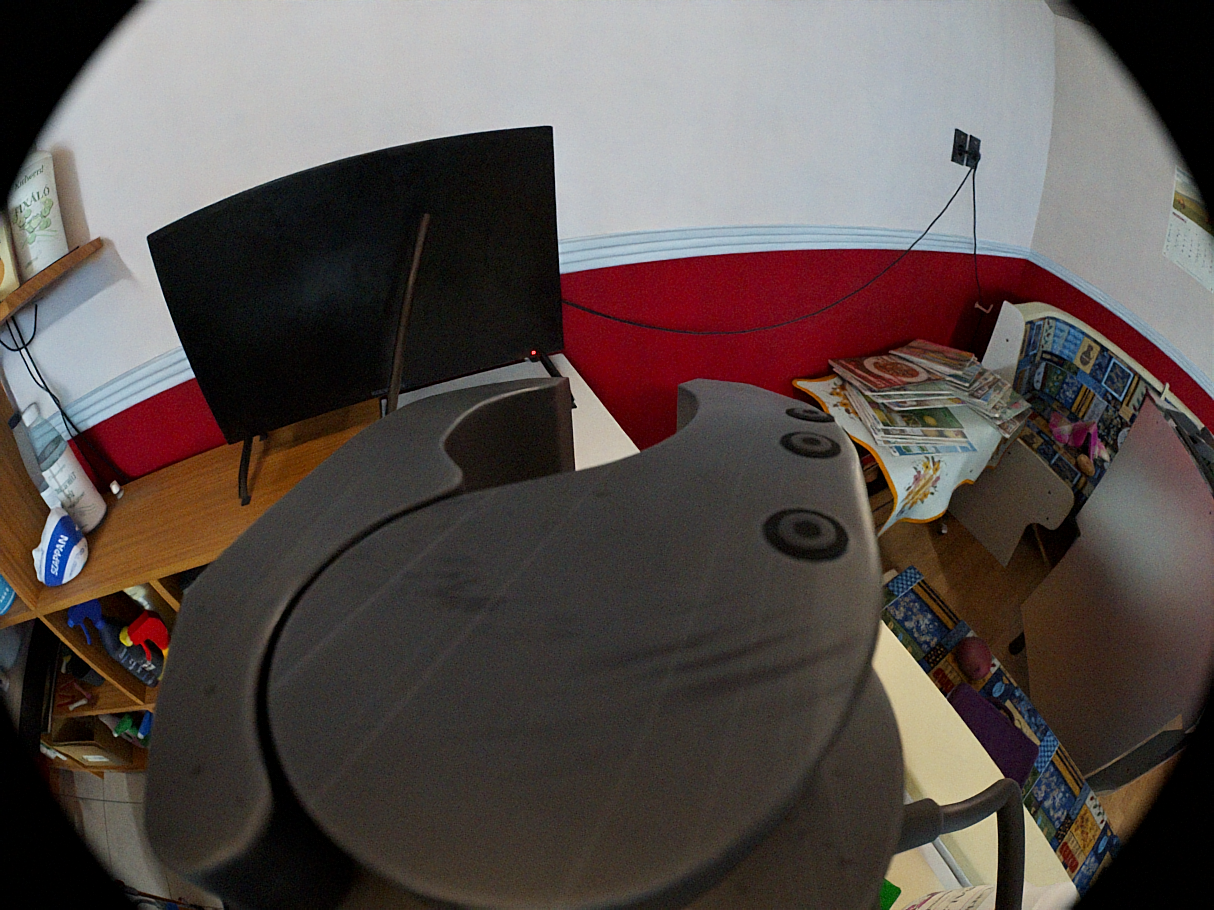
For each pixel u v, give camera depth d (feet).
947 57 2.182
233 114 1.171
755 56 1.921
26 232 0.592
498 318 2.012
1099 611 2.041
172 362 1.627
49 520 1.044
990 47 2.160
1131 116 1.738
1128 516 1.949
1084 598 2.295
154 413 1.719
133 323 1.419
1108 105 2.012
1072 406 4.103
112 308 1.303
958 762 0.820
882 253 3.294
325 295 1.599
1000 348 3.766
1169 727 0.832
